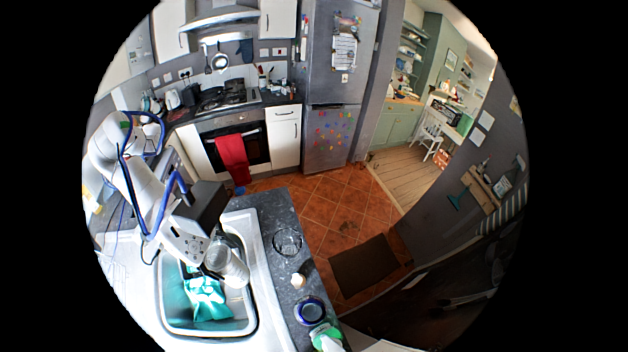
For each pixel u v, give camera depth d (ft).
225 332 0.745
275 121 4.192
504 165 1.184
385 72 3.916
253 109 3.631
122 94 1.775
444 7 1.926
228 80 4.092
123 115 0.396
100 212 1.063
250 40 3.501
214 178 4.790
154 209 0.450
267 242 1.380
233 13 1.945
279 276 1.165
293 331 0.825
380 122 6.132
